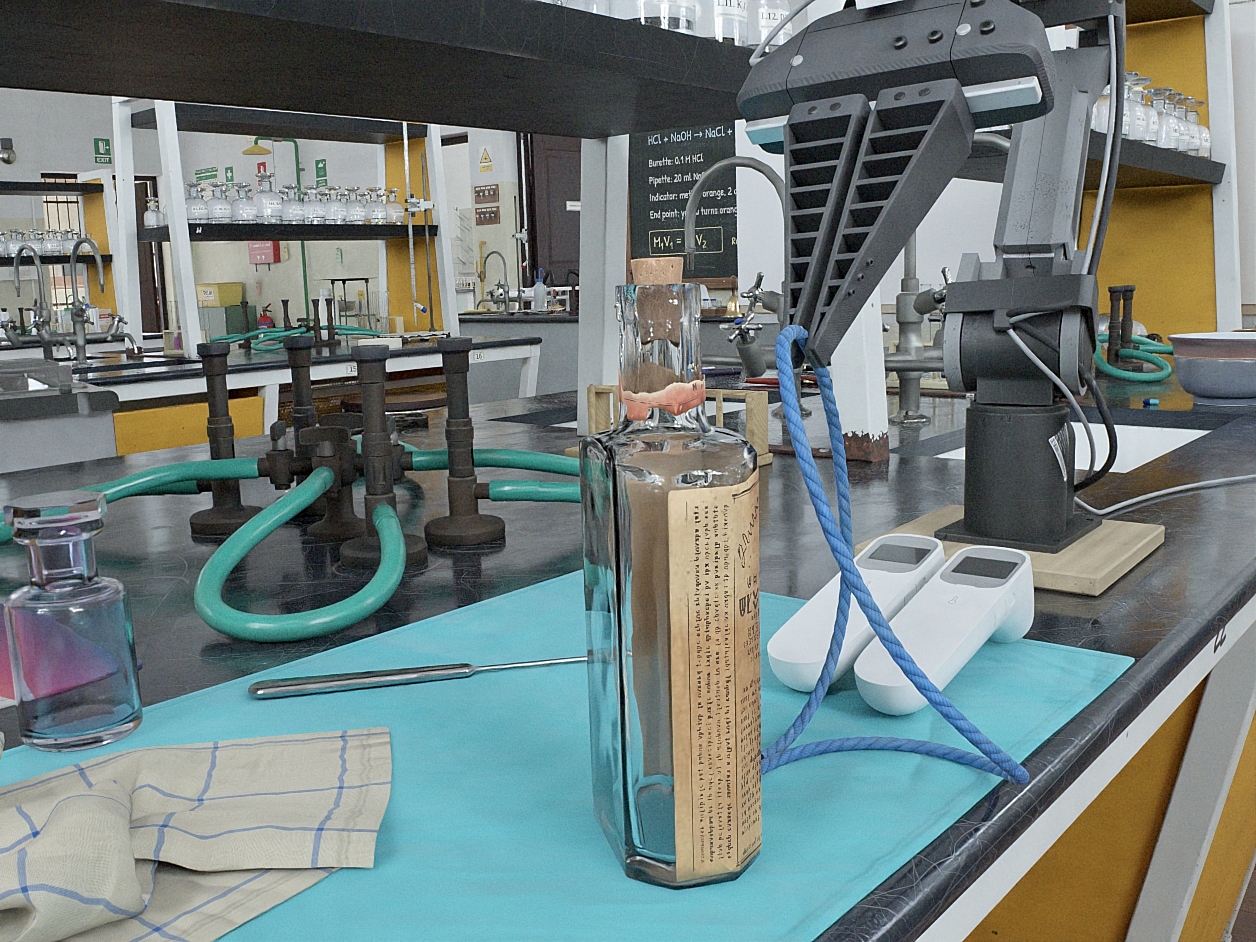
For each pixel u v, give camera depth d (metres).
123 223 3.357
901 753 0.448
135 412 2.728
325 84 0.870
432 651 0.592
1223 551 0.740
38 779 0.442
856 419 1.131
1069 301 0.684
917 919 0.349
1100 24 0.768
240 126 3.424
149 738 0.485
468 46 0.752
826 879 0.357
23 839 0.347
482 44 0.760
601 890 0.355
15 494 1.101
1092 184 2.232
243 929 0.337
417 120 1.088
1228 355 1.436
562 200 8.823
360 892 0.357
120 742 0.481
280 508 0.729
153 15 0.623
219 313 10.590
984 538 0.725
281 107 0.972
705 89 0.961
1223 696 0.945
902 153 0.443
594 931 0.332
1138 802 1.012
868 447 1.127
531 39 0.791
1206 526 0.812
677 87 0.946
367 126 3.679
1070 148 0.762
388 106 0.993
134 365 3.114
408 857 0.379
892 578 0.558
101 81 0.810
